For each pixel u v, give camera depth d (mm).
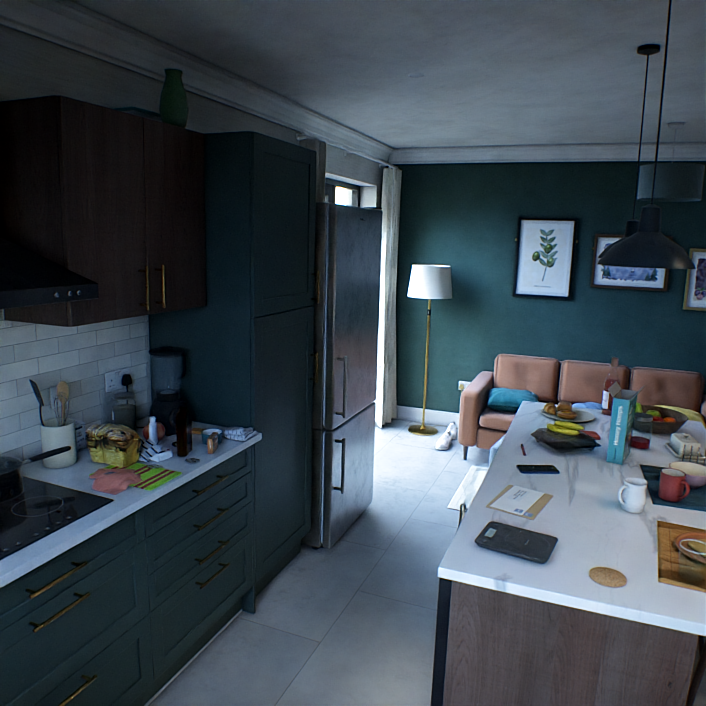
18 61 2054
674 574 1578
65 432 2185
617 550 1708
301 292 3004
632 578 1562
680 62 2611
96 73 2381
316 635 2695
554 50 2536
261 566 2867
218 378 2715
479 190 5360
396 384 5972
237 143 2484
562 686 1525
